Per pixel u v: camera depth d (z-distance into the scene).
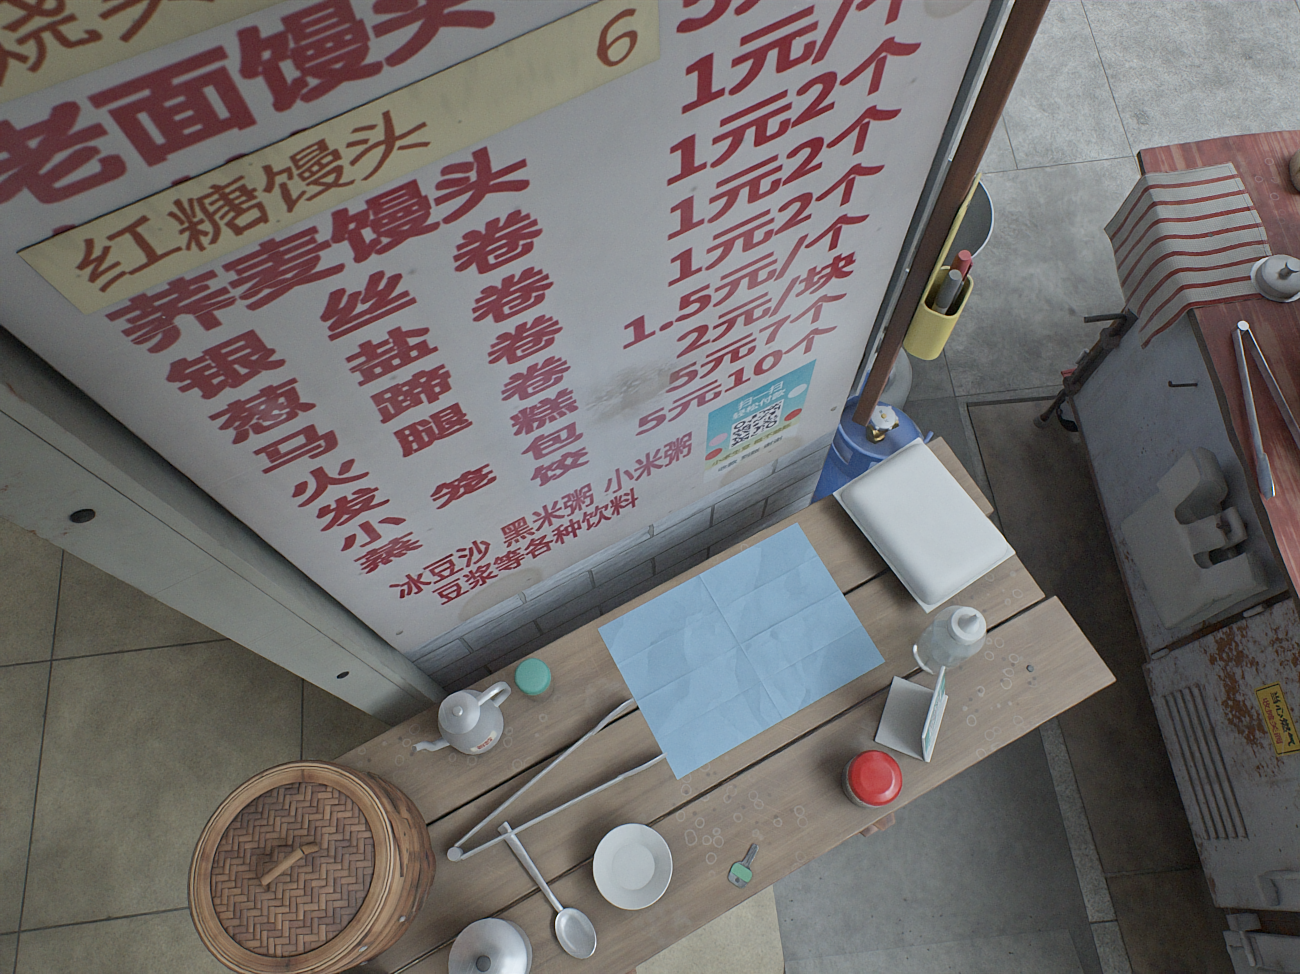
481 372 0.780
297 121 0.497
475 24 0.501
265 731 2.023
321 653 1.030
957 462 1.367
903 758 1.229
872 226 0.901
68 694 2.057
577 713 1.254
